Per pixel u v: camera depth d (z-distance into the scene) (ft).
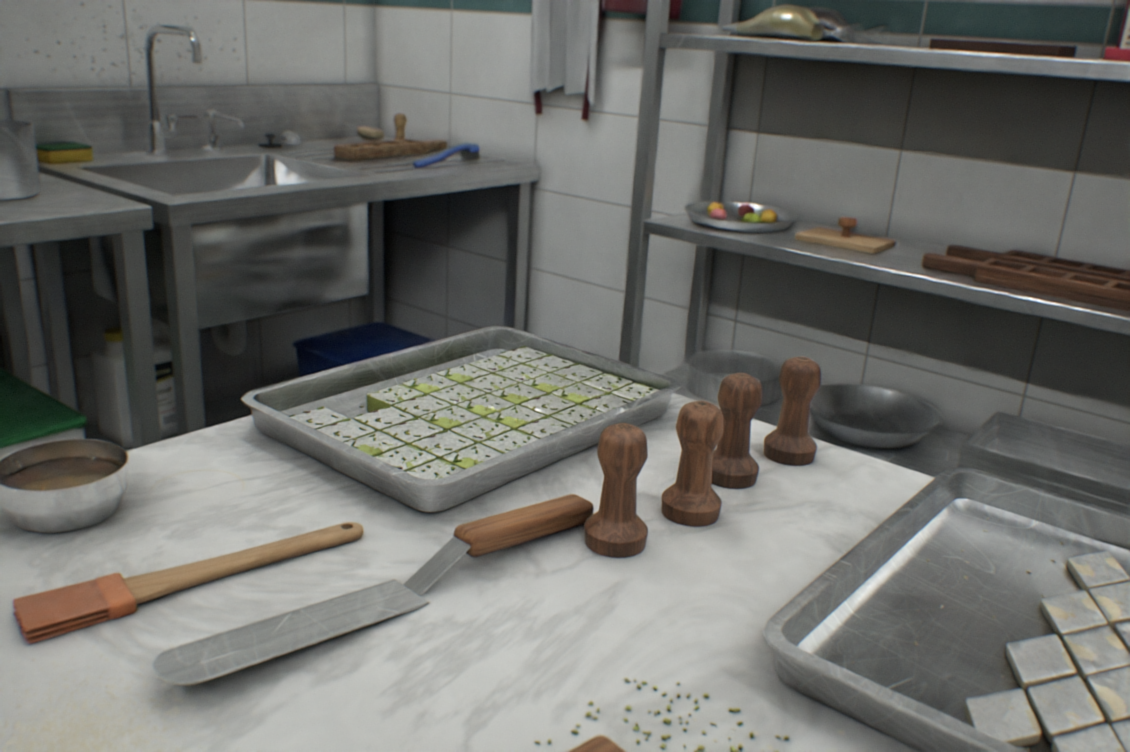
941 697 1.754
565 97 7.618
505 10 7.812
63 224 5.215
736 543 2.265
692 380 6.541
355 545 2.167
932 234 6.028
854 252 5.682
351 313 9.489
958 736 1.538
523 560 2.145
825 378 6.714
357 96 8.803
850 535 2.330
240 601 1.942
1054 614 1.989
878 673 1.810
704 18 6.700
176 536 2.164
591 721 1.664
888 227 6.196
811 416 6.300
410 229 9.126
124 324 5.752
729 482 2.524
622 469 2.121
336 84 8.690
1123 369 5.508
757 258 6.847
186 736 1.579
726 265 7.020
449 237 8.811
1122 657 1.860
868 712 1.661
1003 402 5.976
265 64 8.120
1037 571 2.191
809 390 2.629
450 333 9.088
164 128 7.538
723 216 6.199
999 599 2.073
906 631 1.943
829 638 1.907
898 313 6.279
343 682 1.726
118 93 7.207
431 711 1.666
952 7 5.665
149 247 6.221
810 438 2.710
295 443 2.577
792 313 6.766
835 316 6.564
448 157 8.040
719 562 2.180
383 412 2.702
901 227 6.143
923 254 5.730
